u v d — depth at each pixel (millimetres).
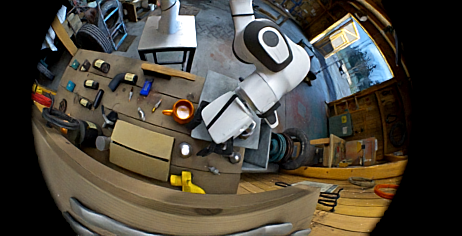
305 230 110
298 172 1305
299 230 125
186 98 564
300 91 2465
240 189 747
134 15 1194
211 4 2183
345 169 670
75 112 278
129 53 1235
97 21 618
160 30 579
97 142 258
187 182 413
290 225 95
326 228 143
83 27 380
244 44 188
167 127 497
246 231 93
